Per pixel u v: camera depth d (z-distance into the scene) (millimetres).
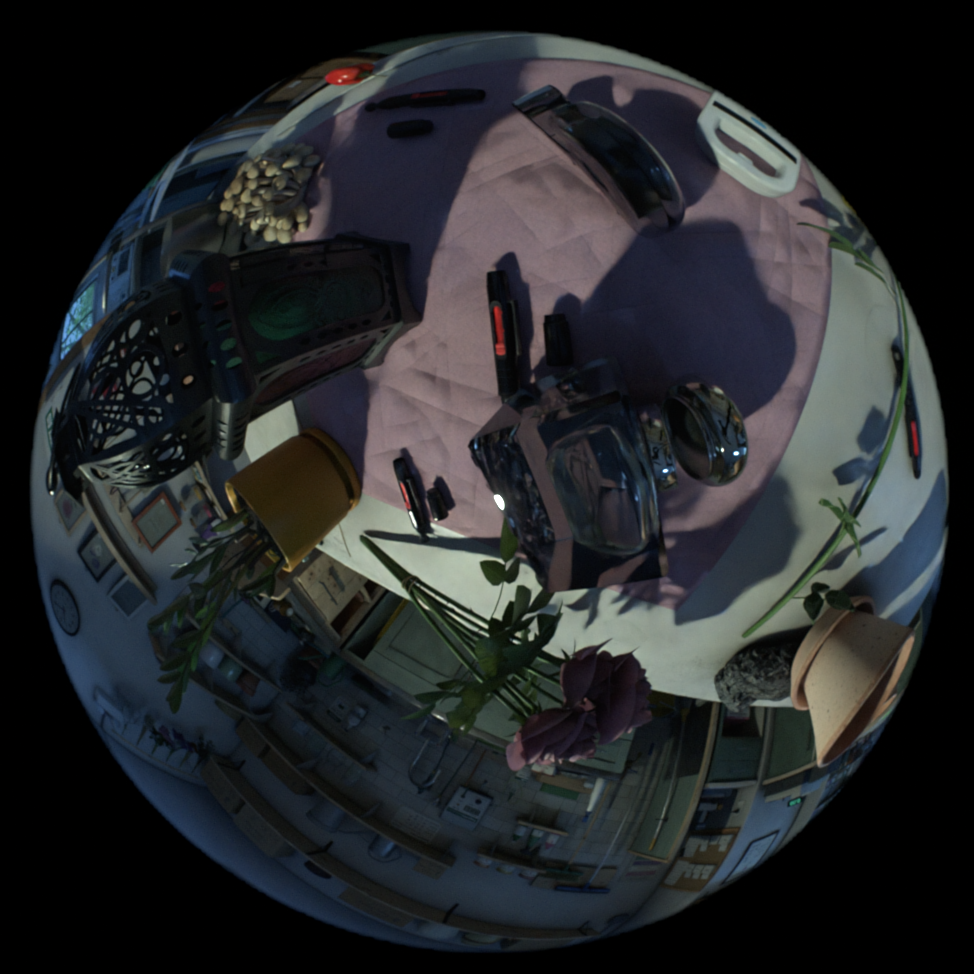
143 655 703
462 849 997
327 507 307
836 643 112
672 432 148
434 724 1769
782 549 165
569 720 181
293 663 1801
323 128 96
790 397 116
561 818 1176
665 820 837
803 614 176
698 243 99
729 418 102
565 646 368
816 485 128
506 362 179
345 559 528
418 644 1694
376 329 171
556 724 178
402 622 1801
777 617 195
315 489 292
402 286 174
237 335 87
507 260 152
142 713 518
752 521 170
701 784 840
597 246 127
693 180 74
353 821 1070
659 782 1247
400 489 300
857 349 67
